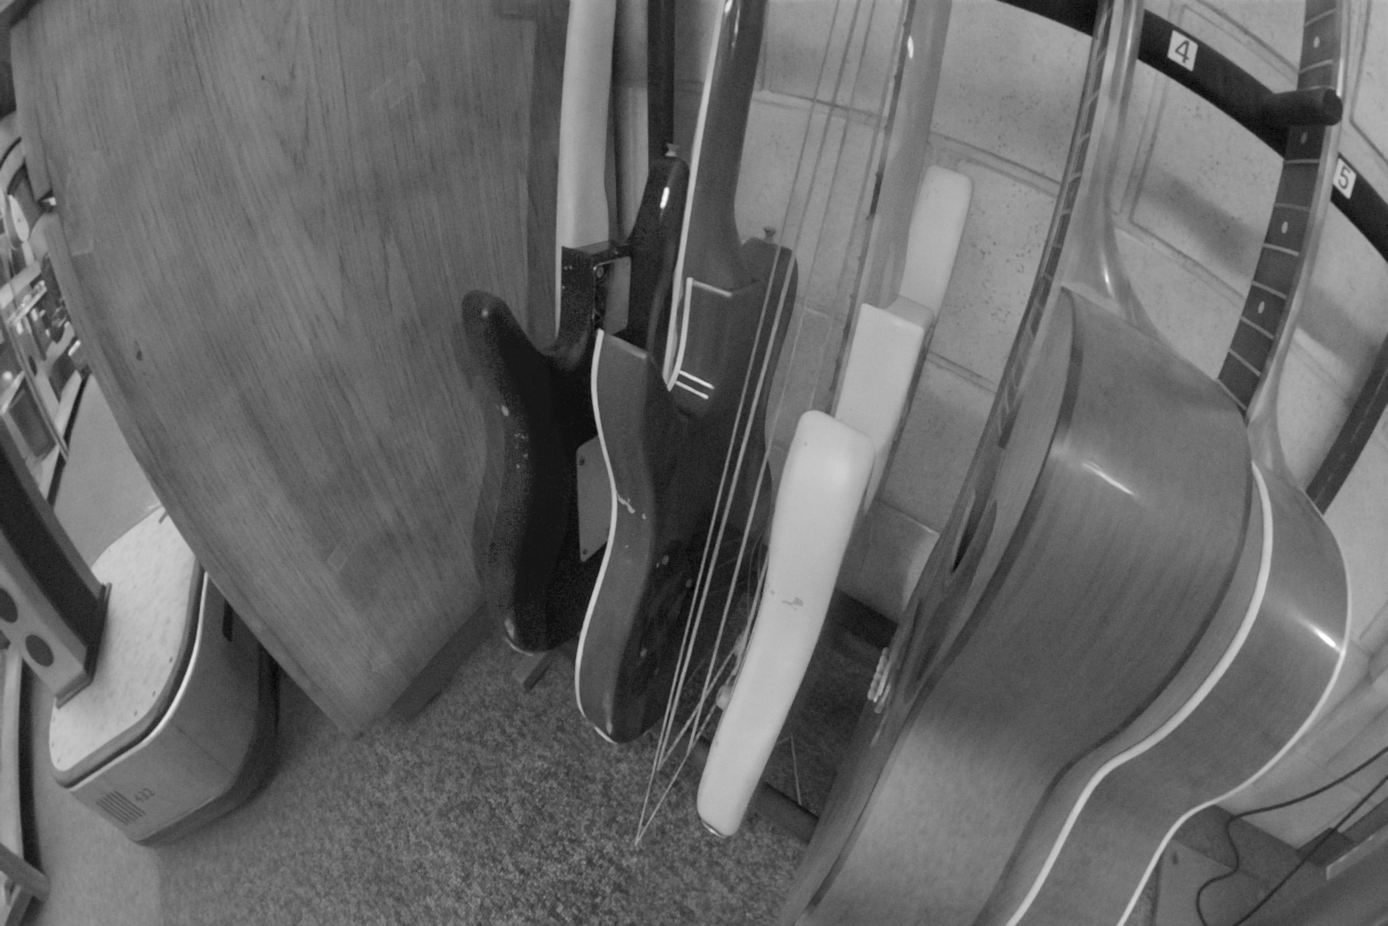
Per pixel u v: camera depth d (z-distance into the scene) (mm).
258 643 550
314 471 382
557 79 469
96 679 276
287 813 478
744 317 374
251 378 295
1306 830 370
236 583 321
